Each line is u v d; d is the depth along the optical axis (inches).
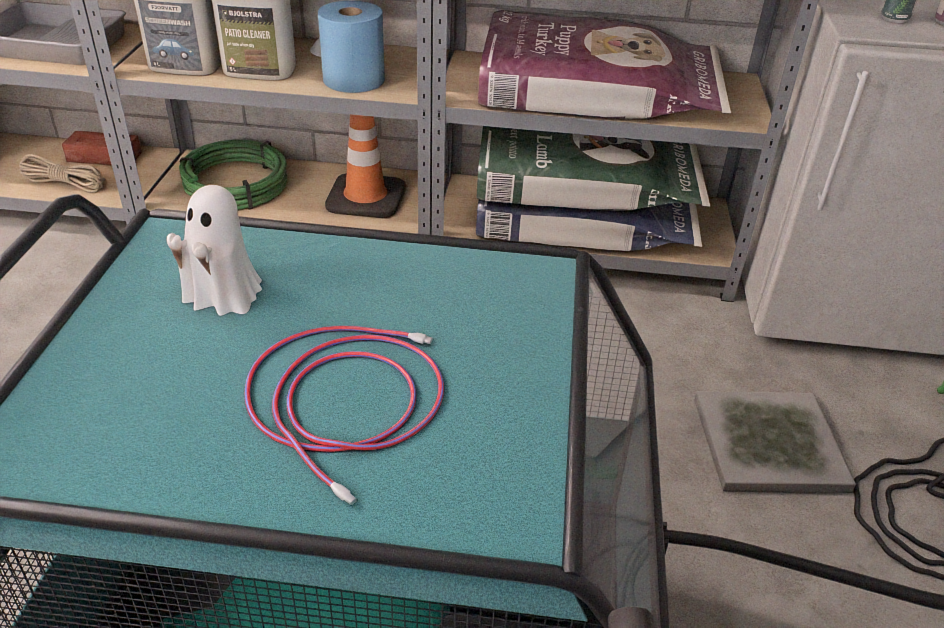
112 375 42.84
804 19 79.89
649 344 93.75
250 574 37.15
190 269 46.50
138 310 46.89
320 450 39.18
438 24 84.46
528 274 50.66
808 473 78.30
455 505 37.16
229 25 90.00
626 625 23.63
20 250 44.62
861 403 87.54
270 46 91.04
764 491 77.97
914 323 89.17
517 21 94.30
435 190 96.01
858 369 91.62
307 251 51.79
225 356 44.20
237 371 43.34
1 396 41.15
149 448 39.16
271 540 35.16
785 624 67.65
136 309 46.96
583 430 40.58
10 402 41.17
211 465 38.49
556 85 86.33
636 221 96.06
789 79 83.47
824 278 87.20
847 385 89.59
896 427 85.03
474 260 51.61
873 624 67.92
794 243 85.17
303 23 102.70
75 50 93.59
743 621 67.73
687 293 101.25
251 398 41.87
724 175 107.67
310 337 45.58
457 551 35.32
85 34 89.83
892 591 57.40
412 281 49.76
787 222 84.78
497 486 38.06
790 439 81.47
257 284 48.31
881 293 87.45
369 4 91.58
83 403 41.26
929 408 87.29
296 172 111.15
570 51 89.23
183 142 114.09
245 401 41.40
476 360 44.56
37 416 40.51
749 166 103.46
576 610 35.77
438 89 88.61
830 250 85.15
